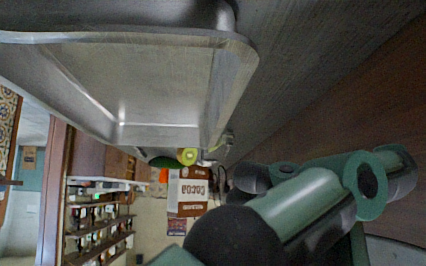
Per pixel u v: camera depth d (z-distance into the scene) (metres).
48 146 3.189
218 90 0.240
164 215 6.231
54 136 3.172
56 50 0.196
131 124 0.420
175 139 0.424
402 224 0.161
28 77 0.185
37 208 6.094
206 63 0.218
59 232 2.994
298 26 0.173
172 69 0.230
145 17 0.130
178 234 6.152
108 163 3.403
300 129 0.356
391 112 0.178
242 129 0.467
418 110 0.152
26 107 3.234
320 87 0.274
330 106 0.273
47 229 2.927
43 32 0.113
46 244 2.888
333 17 0.161
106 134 0.382
